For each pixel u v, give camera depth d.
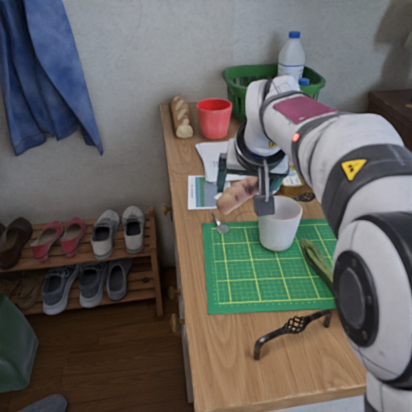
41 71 1.164
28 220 1.607
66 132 1.328
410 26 1.399
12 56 1.130
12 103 1.258
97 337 1.564
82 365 1.462
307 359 0.552
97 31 1.243
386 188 0.177
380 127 0.210
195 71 1.365
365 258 0.151
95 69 1.308
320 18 1.332
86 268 1.541
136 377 1.423
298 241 0.762
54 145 1.438
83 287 1.481
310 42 1.374
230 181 0.956
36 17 1.043
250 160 0.465
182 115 1.200
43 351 1.510
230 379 0.526
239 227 0.798
